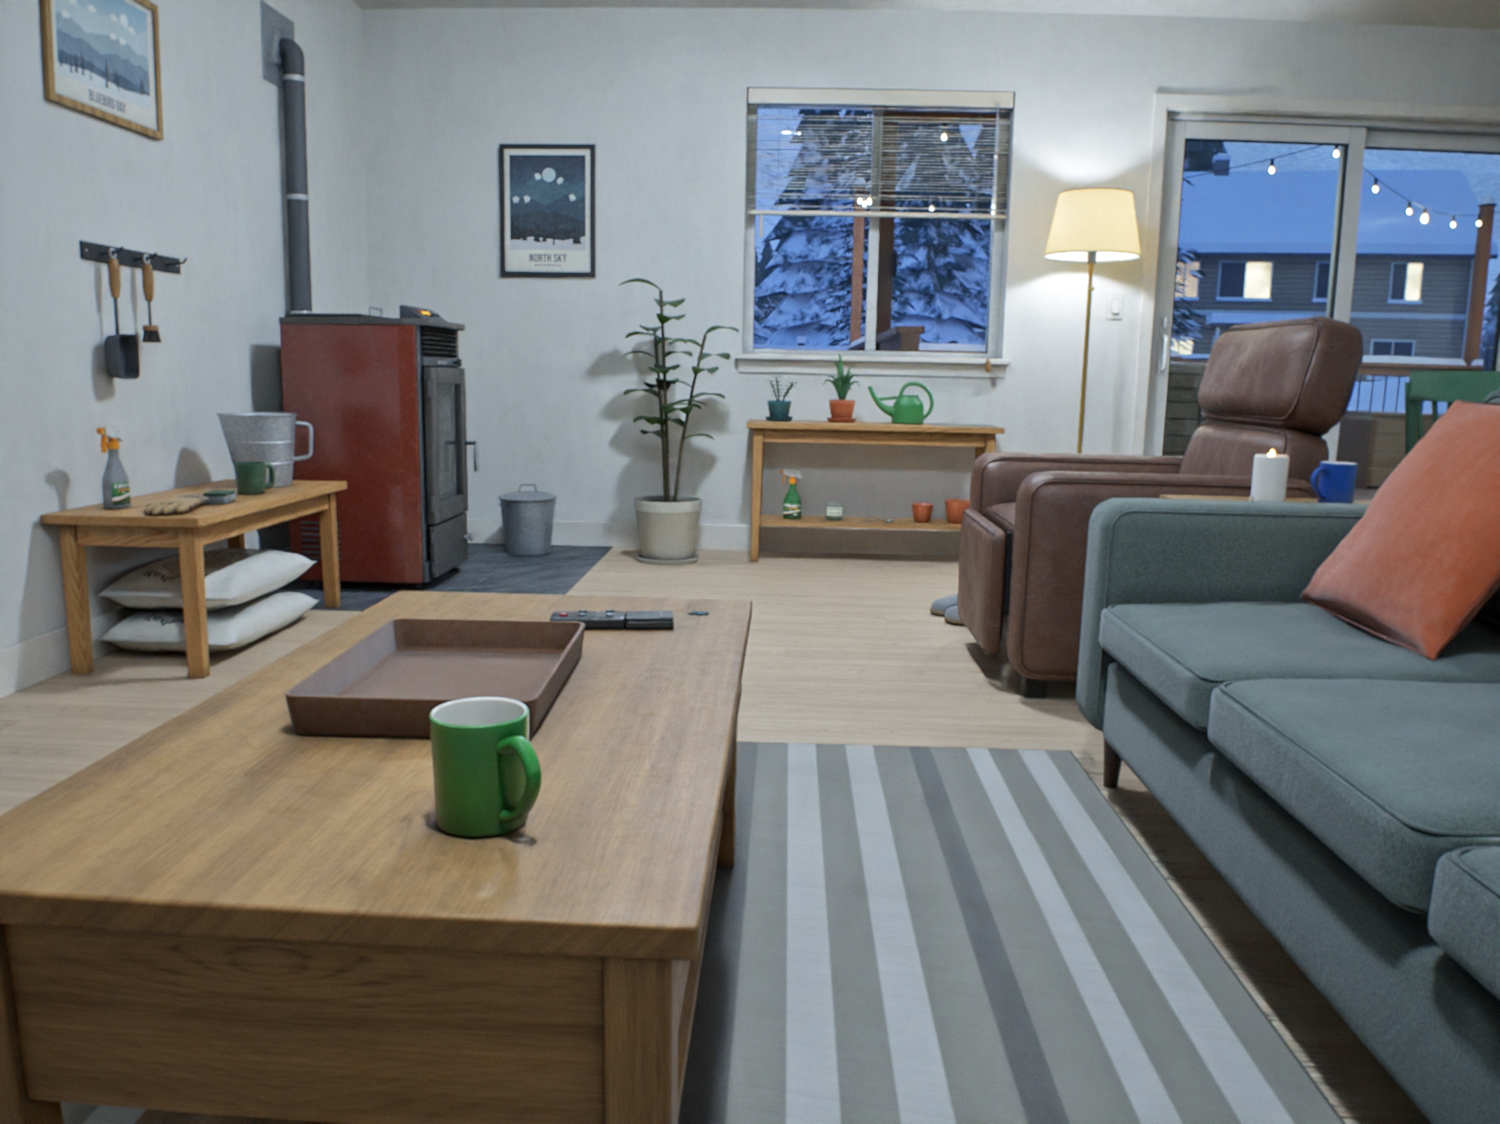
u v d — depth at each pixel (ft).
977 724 8.677
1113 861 6.181
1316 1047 4.448
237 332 12.615
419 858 2.735
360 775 3.285
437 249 16.456
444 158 16.220
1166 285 16.320
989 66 15.704
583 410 16.795
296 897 2.512
